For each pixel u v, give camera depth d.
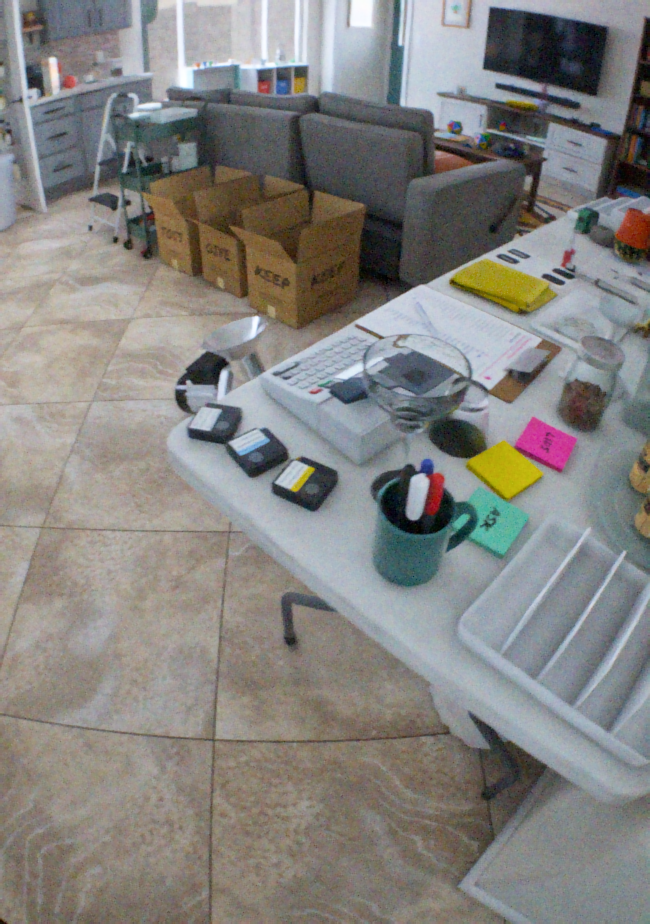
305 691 1.205
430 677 0.535
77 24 3.206
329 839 0.947
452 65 4.705
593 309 1.062
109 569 1.411
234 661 1.249
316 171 2.513
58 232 3.247
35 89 3.134
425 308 1.013
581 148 4.023
